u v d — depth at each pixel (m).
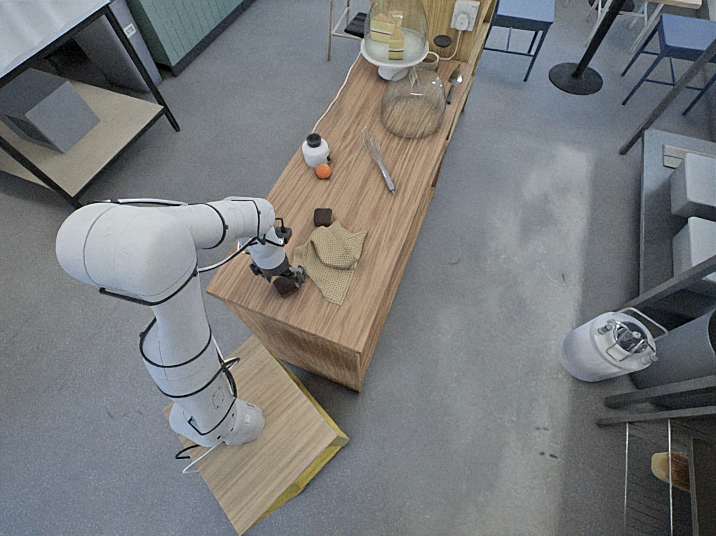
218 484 0.839
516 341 1.814
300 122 2.653
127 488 1.532
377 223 1.097
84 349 1.835
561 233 2.129
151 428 1.646
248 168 2.435
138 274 0.324
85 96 2.488
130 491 1.526
